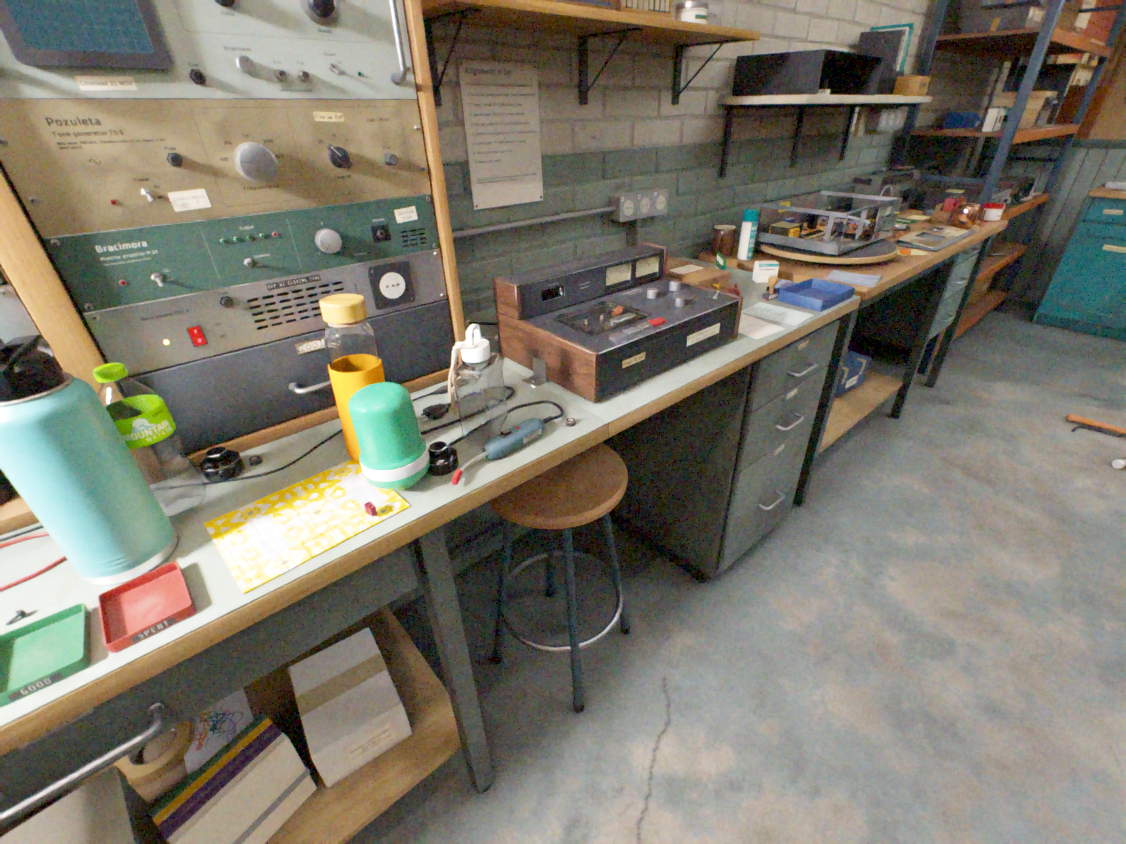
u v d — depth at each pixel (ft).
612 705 4.305
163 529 1.978
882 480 6.852
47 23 1.740
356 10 2.275
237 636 1.950
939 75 8.910
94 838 2.627
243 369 2.504
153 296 2.181
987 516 6.236
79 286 2.018
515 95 3.924
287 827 3.101
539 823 3.599
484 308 4.479
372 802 3.209
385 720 3.325
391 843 3.508
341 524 2.149
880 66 5.611
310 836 3.062
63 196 1.899
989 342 10.781
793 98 4.870
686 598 5.235
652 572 5.532
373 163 2.555
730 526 4.821
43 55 1.727
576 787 3.788
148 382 2.272
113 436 1.779
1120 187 10.549
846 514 6.289
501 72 3.786
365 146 2.502
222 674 1.968
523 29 3.720
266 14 2.083
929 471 7.011
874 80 5.695
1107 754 3.948
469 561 5.577
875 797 3.716
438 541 2.503
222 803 2.710
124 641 1.657
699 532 5.091
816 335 4.469
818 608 5.117
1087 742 4.023
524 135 4.099
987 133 7.703
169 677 1.834
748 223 5.603
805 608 5.118
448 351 3.241
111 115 1.903
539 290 3.288
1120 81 19.112
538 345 3.176
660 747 4.019
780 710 4.257
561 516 3.324
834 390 5.609
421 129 2.645
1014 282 12.975
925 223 7.516
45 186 1.860
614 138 4.726
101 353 2.182
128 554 1.866
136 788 3.287
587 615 5.070
